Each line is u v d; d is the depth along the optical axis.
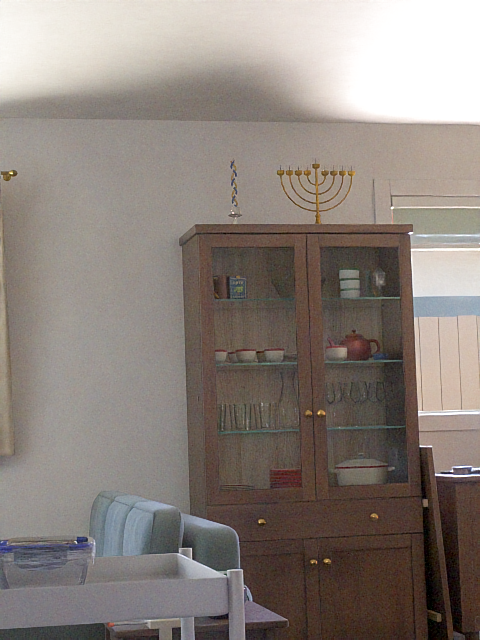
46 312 5.926
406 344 5.825
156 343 6.016
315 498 5.684
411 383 5.815
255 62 5.200
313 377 5.726
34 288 5.924
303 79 5.477
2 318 5.789
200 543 4.156
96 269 5.988
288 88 5.614
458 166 6.386
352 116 6.158
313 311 5.751
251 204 6.160
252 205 6.161
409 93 5.767
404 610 5.732
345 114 6.114
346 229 5.805
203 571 2.047
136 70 5.257
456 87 5.691
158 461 5.974
